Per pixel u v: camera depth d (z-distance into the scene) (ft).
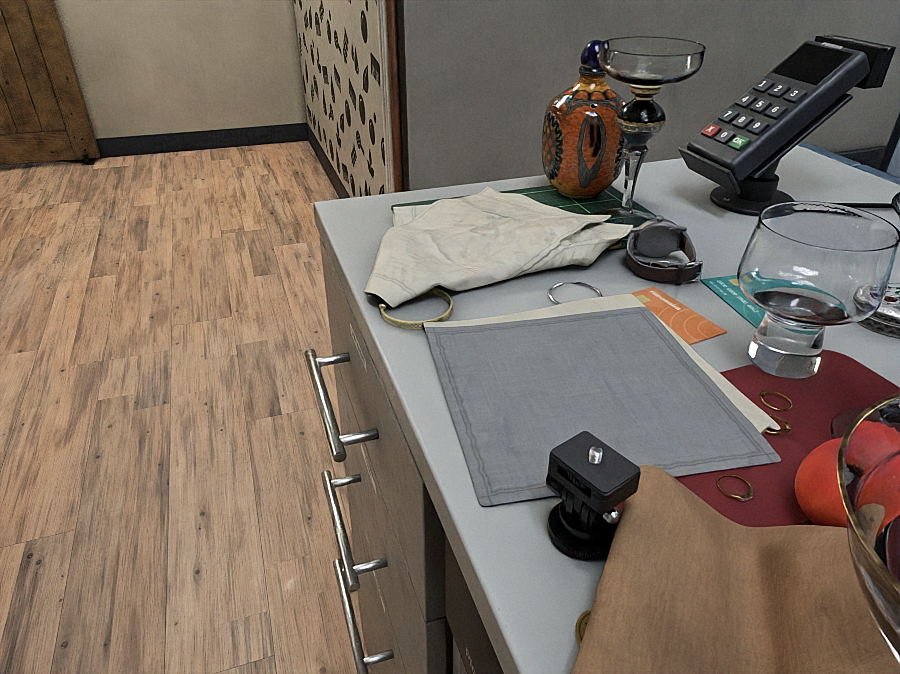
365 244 2.259
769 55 6.902
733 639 1.045
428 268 1.956
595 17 6.118
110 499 5.274
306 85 12.059
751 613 1.084
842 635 0.900
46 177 11.199
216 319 7.504
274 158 12.115
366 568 2.280
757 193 2.492
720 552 1.165
